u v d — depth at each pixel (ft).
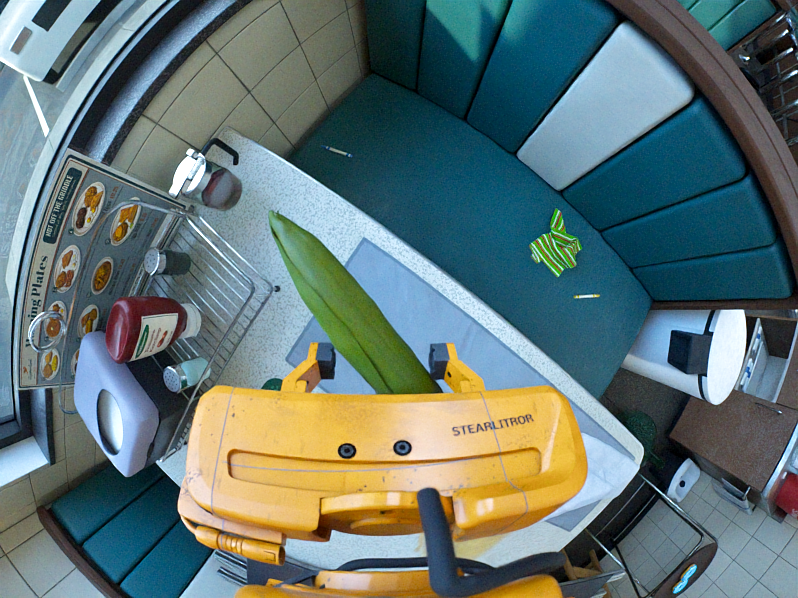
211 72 1.154
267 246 1.509
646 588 2.050
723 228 0.942
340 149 2.410
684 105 0.668
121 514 1.589
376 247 1.484
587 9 0.632
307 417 0.458
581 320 2.383
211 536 0.297
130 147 1.025
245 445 0.405
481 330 1.479
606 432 1.470
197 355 1.426
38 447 1.006
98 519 1.285
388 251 1.485
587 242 2.350
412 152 2.387
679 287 1.772
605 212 1.992
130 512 1.709
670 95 0.693
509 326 1.476
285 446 0.414
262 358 1.536
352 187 2.421
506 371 1.482
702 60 0.404
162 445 1.206
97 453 1.846
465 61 1.592
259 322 1.528
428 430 0.449
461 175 2.379
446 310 1.483
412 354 0.631
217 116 1.497
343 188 2.424
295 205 1.494
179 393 1.250
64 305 0.857
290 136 2.412
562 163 1.926
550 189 2.346
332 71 2.111
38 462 0.915
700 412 3.013
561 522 1.508
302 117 2.335
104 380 0.898
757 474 1.188
